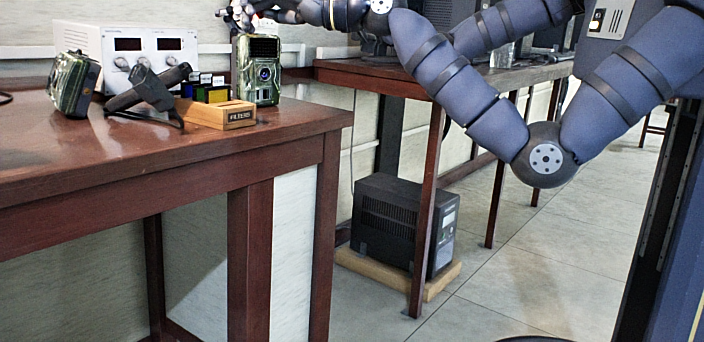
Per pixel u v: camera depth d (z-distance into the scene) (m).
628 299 1.014
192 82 0.800
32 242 0.538
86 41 0.889
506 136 0.658
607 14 0.809
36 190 0.513
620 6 0.779
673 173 0.902
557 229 2.640
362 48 0.817
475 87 0.672
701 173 0.836
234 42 0.888
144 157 0.609
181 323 1.391
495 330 1.736
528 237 2.513
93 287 1.282
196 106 0.760
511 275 2.122
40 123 0.701
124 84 0.899
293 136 0.826
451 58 0.678
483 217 2.722
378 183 2.018
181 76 0.734
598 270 2.225
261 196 0.824
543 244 2.447
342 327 1.686
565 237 2.548
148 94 0.648
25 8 1.056
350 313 1.767
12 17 1.041
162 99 0.661
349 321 1.722
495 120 0.660
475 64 2.062
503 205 2.925
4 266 1.096
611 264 2.290
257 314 0.886
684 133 0.880
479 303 1.894
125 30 0.878
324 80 1.800
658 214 0.937
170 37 0.947
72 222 0.569
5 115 0.729
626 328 1.013
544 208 2.928
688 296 0.882
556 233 2.588
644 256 0.971
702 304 0.887
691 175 0.854
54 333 1.222
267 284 0.890
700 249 0.856
